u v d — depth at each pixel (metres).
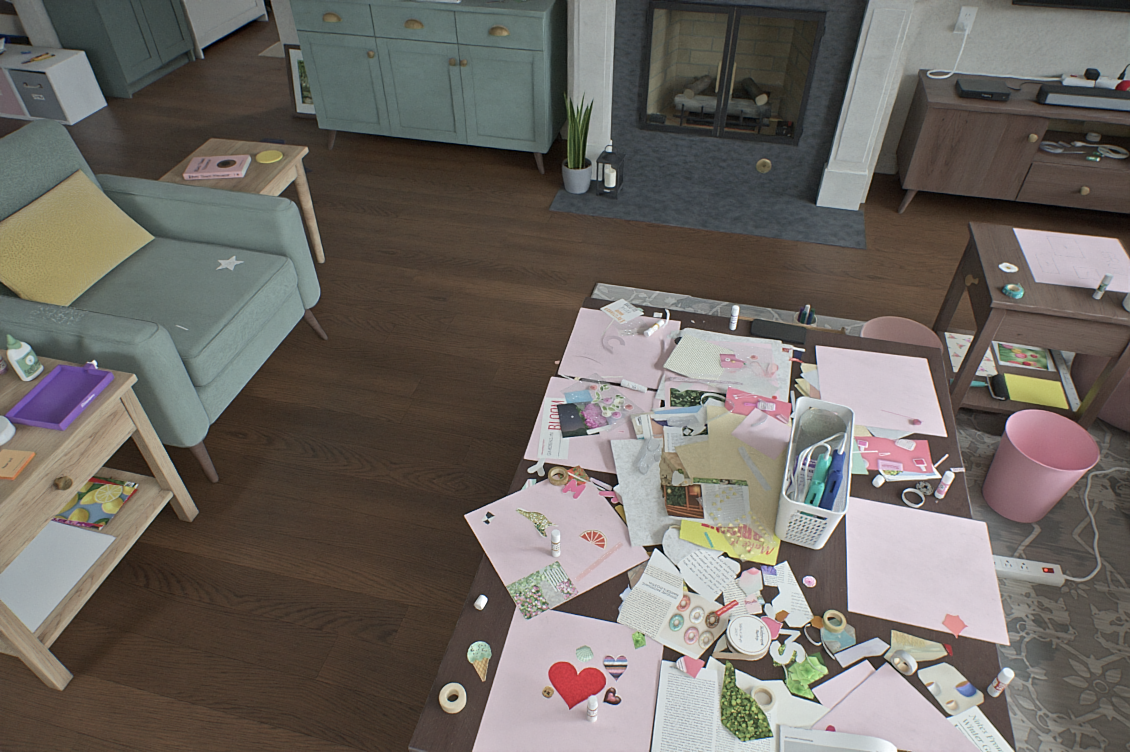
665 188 3.761
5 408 1.805
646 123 3.634
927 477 1.779
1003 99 3.193
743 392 1.979
